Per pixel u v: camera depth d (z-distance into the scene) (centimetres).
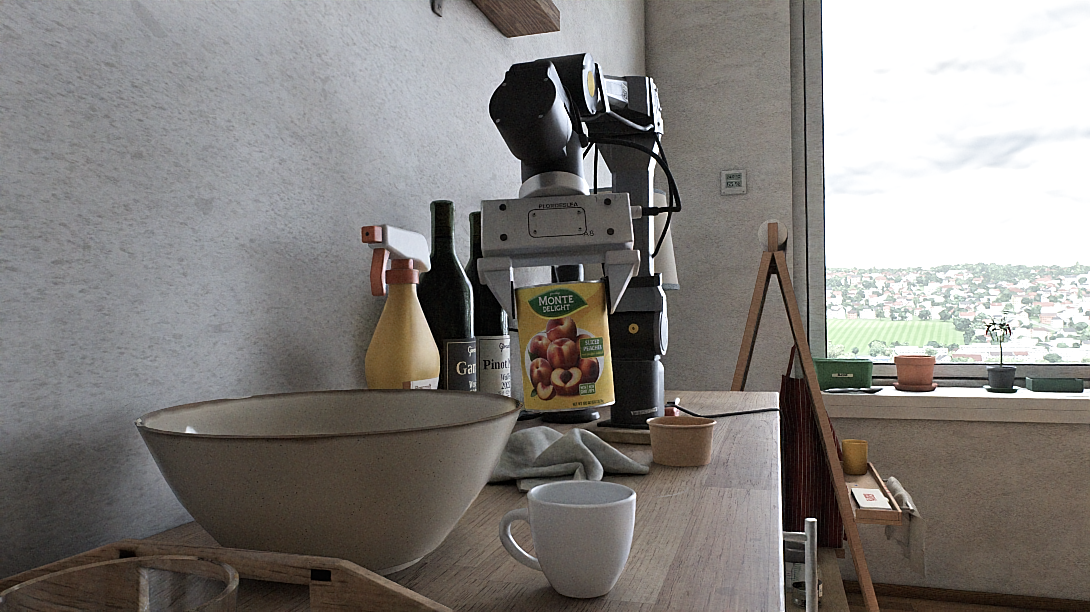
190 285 61.7
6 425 46.8
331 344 81.1
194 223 62.2
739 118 273.7
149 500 57.4
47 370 49.5
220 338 64.9
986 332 264.8
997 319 261.4
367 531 43.2
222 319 65.2
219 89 65.2
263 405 60.2
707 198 277.2
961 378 285.8
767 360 271.2
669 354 281.7
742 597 42.9
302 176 76.5
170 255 59.7
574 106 68.0
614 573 42.8
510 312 61.1
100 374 53.4
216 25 65.0
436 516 45.8
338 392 63.5
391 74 94.7
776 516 59.7
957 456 253.1
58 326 50.3
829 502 241.3
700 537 54.4
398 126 96.2
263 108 70.8
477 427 44.5
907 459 257.7
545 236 62.8
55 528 49.9
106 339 53.9
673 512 61.4
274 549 43.4
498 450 48.7
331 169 81.5
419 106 102.0
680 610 41.2
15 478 47.3
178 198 60.6
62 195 50.7
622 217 63.4
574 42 182.4
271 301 71.5
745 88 273.0
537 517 42.9
